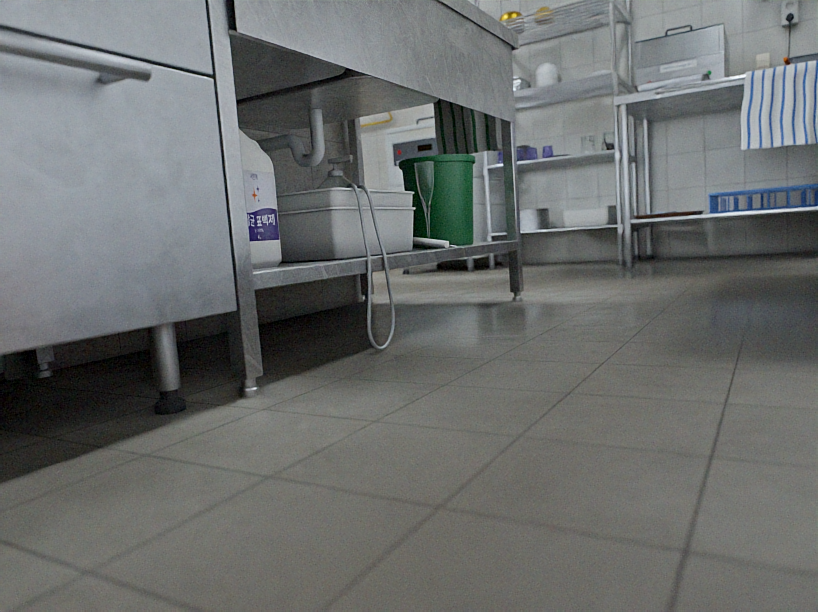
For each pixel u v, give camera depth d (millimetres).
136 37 801
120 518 575
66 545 529
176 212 852
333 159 1971
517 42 1979
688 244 3652
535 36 3865
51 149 706
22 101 679
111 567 486
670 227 3689
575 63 3841
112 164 770
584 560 446
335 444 741
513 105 1961
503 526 506
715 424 714
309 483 626
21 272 677
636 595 400
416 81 1434
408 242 1564
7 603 445
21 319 676
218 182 916
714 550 446
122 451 774
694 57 3121
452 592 418
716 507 512
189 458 729
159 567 480
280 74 1276
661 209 3701
